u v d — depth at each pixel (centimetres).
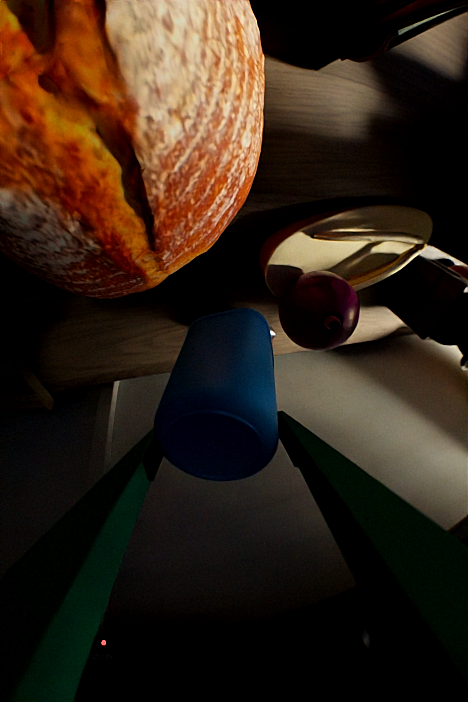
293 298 16.9
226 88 5.5
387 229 18.4
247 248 19.6
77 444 26.7
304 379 34.1
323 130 12.0
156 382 34.1
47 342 22.2
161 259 12.3
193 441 7.5
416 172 14.5
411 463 23.8
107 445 25.5
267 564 17.9
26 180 5.2
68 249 8.6
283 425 8.9
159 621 14.2
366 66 8.0
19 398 22.0
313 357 37.4
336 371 35.1
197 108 5.6
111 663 8.6
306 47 7.3
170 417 7.1
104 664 8.4
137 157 5.9
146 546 19.0
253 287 23.2
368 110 10.6
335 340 16.7
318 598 15.3
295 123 11.6
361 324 31.6
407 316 24.0
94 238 8.3
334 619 10.6
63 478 23.4
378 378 33.9
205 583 16.8
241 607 15.3
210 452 7.7
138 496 6.2
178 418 7.0
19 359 19.5
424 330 21.9
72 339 22.9
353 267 21.1
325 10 5.3
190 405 6.8
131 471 6.3
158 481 23.9
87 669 8.0
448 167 13.8
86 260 9.6
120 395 32.4
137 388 33.3
